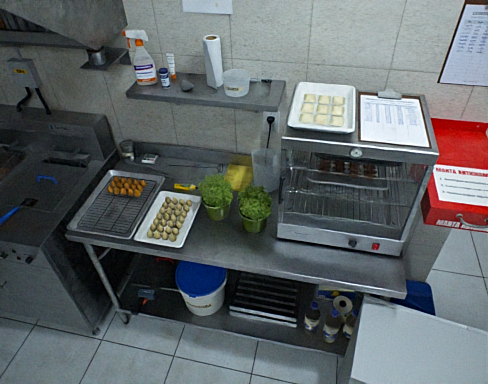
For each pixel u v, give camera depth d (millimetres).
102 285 2160
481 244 2655
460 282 2436
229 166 1983
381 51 1482
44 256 1651
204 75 1711
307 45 1532
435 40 1412
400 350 1373
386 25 1416
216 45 1512
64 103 2029
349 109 1368
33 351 2183
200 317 2096
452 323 1449
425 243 2119
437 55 1446
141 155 2098
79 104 2010
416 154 1198
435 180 1389
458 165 1449
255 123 1840
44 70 1912
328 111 1365
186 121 1926
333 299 2032
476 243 2663
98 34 1447
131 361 2124
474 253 2600
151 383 2035
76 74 1884
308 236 1571
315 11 1439
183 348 2170
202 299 1952
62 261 1775
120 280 2366
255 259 1555
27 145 2094
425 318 1468
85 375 2076
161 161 2053
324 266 1519
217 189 1623
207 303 2004
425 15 1364
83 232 1691
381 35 1443
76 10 1307
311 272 1500
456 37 1386
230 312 2088
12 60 1872
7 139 2098
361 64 1534
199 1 1508
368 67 1535
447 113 1590
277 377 2039
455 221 1317
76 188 1881
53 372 2092
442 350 1371
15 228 1694
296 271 1506
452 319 2253
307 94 1446
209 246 1612
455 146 1539
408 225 1404
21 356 2164
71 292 1879
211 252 1588
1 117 1992
